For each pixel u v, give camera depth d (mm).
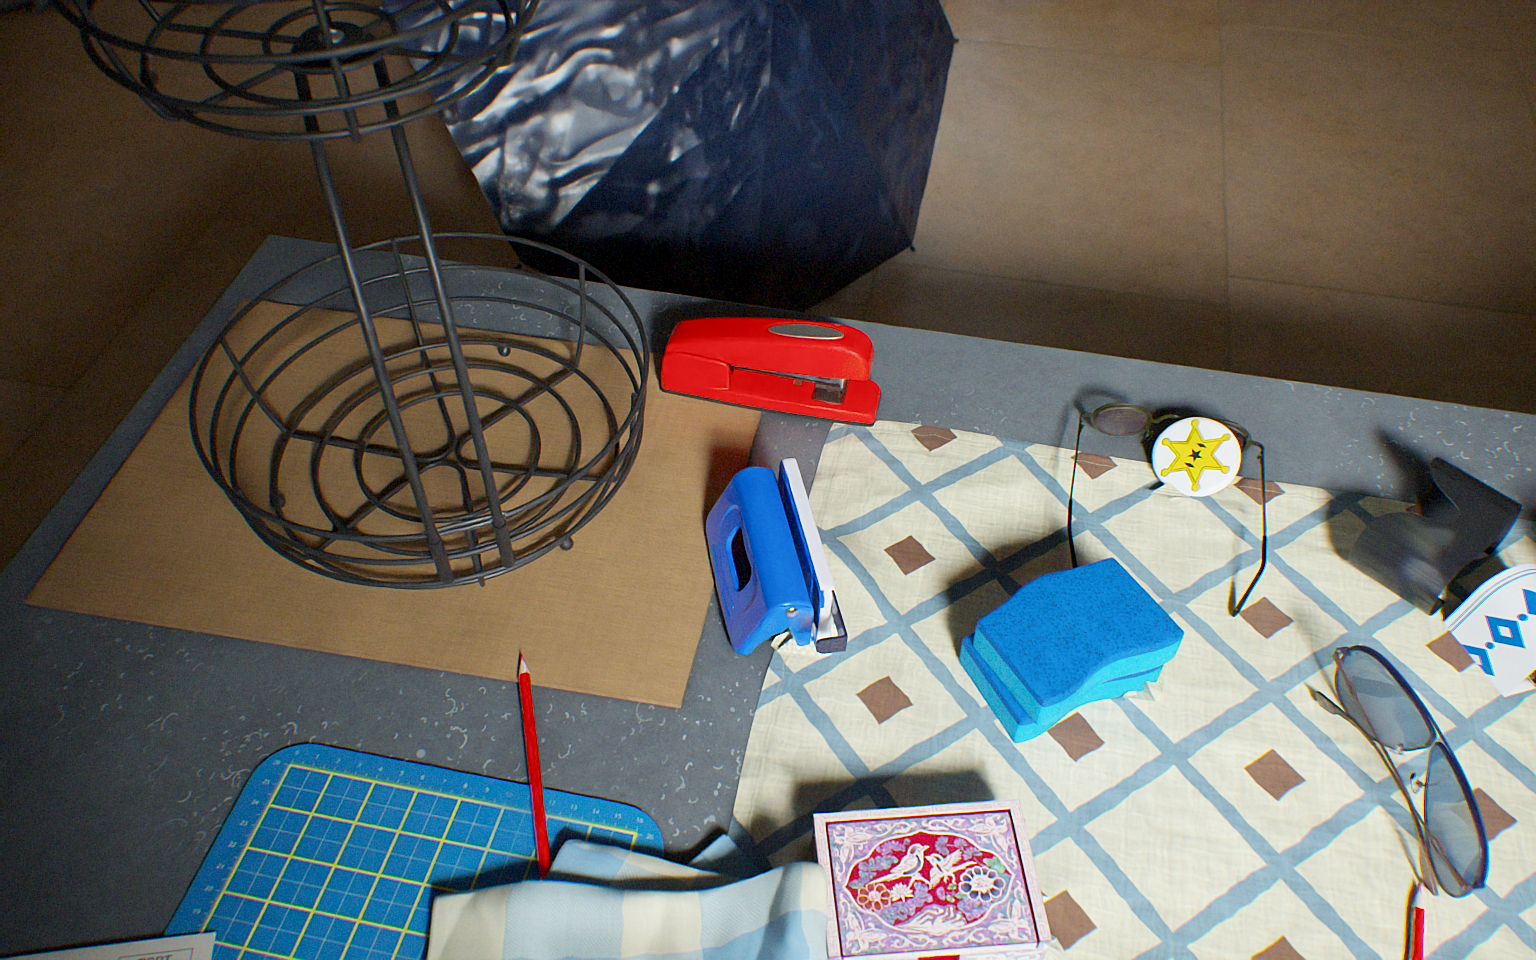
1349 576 820
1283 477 879
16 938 662
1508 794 717
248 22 2829
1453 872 649
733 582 784
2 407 2020
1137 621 730
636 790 717
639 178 1909
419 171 2455
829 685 763
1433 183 2431
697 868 681
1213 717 750
